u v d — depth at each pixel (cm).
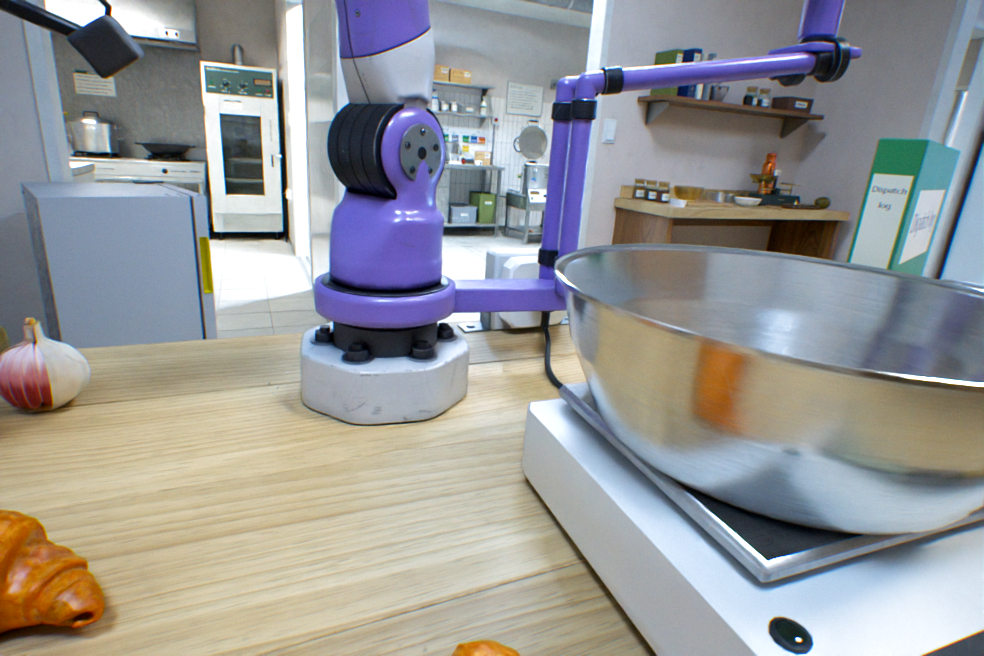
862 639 19.3
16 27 181.6
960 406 17.3
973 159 421.4
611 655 24.6
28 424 39.7
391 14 37.5
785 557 21.1
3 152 189.7
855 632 19.6
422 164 41.5
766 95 319.9
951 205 426.5
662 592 23.2
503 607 26.7
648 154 298.8
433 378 43.3
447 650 24.3
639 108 287.8
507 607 26.8
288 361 53.9
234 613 25.4
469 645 19.6
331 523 31.7
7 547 22.9
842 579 22.1
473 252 575.5
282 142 580.1
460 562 29.4
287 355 55.3
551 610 26.8
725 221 333.4
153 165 503.9
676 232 323.4
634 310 38.6
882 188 37.8
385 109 39.4
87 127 486.1
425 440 41.3
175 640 23.8
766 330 39.1
